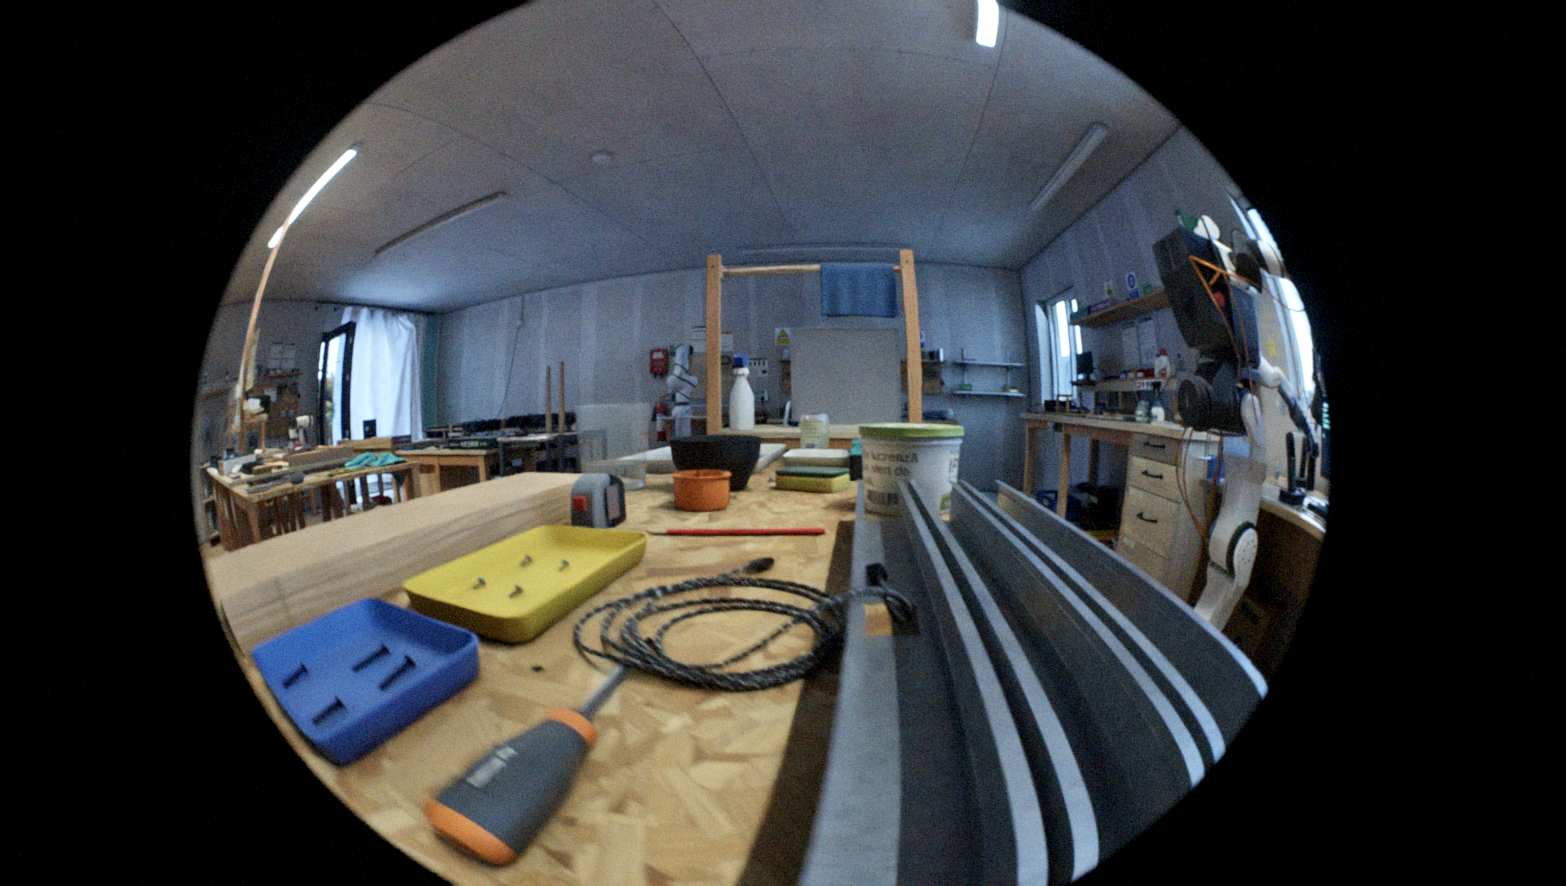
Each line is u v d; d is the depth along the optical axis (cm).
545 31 72.5
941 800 11.7
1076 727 14.0
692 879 8.2
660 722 18.1
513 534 46.5
